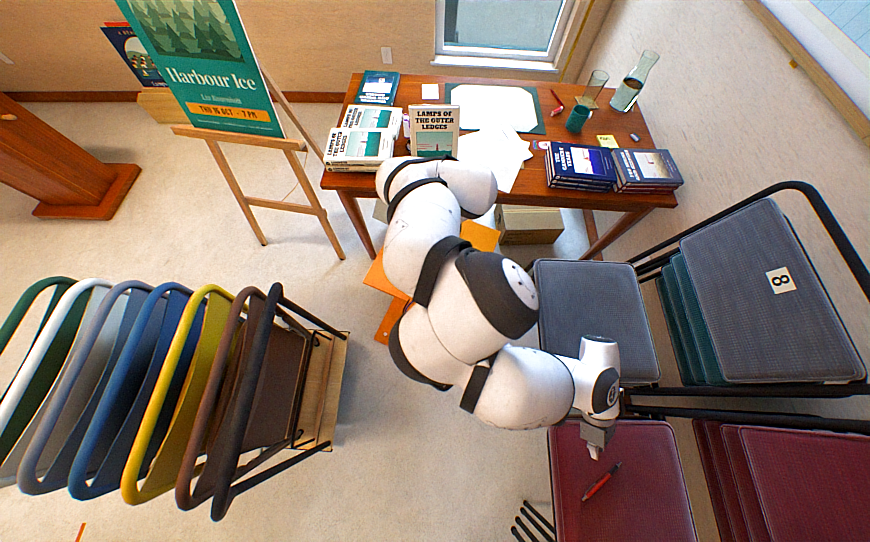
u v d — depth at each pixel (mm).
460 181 535
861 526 419
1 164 1441
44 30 1803
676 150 1140
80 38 1855
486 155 1109
